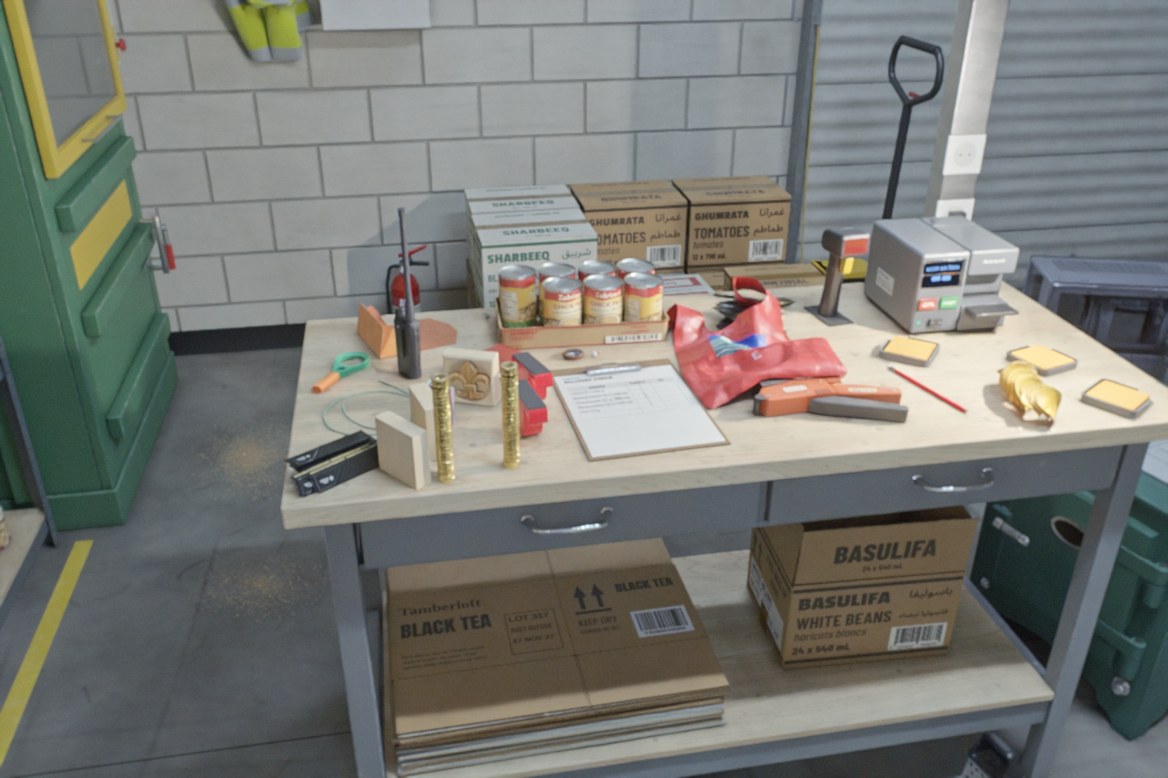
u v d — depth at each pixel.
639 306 1.900
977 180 4.199
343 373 1.787
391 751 1.871
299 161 3.713
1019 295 2.151
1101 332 3.506
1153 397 1.736
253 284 3.889
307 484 1.452
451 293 4.057
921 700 1.992
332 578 1.562
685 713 1.892
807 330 1.982
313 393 1.735
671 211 3.570
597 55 3.741
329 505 1.436
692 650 1.963
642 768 1.897
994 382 1.784
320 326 1.989
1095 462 1.746
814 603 1.992
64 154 2.599
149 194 3.667
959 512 1.996
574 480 1.495
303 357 1.862
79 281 2.741
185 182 3.671
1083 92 4.113
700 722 1.914
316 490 1.454
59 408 2.748
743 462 1.540
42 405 2.735
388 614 2.085
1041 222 4.340
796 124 3.955
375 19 3.402
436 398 1.419
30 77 2.417
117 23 3.399
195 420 3.491
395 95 3.671
